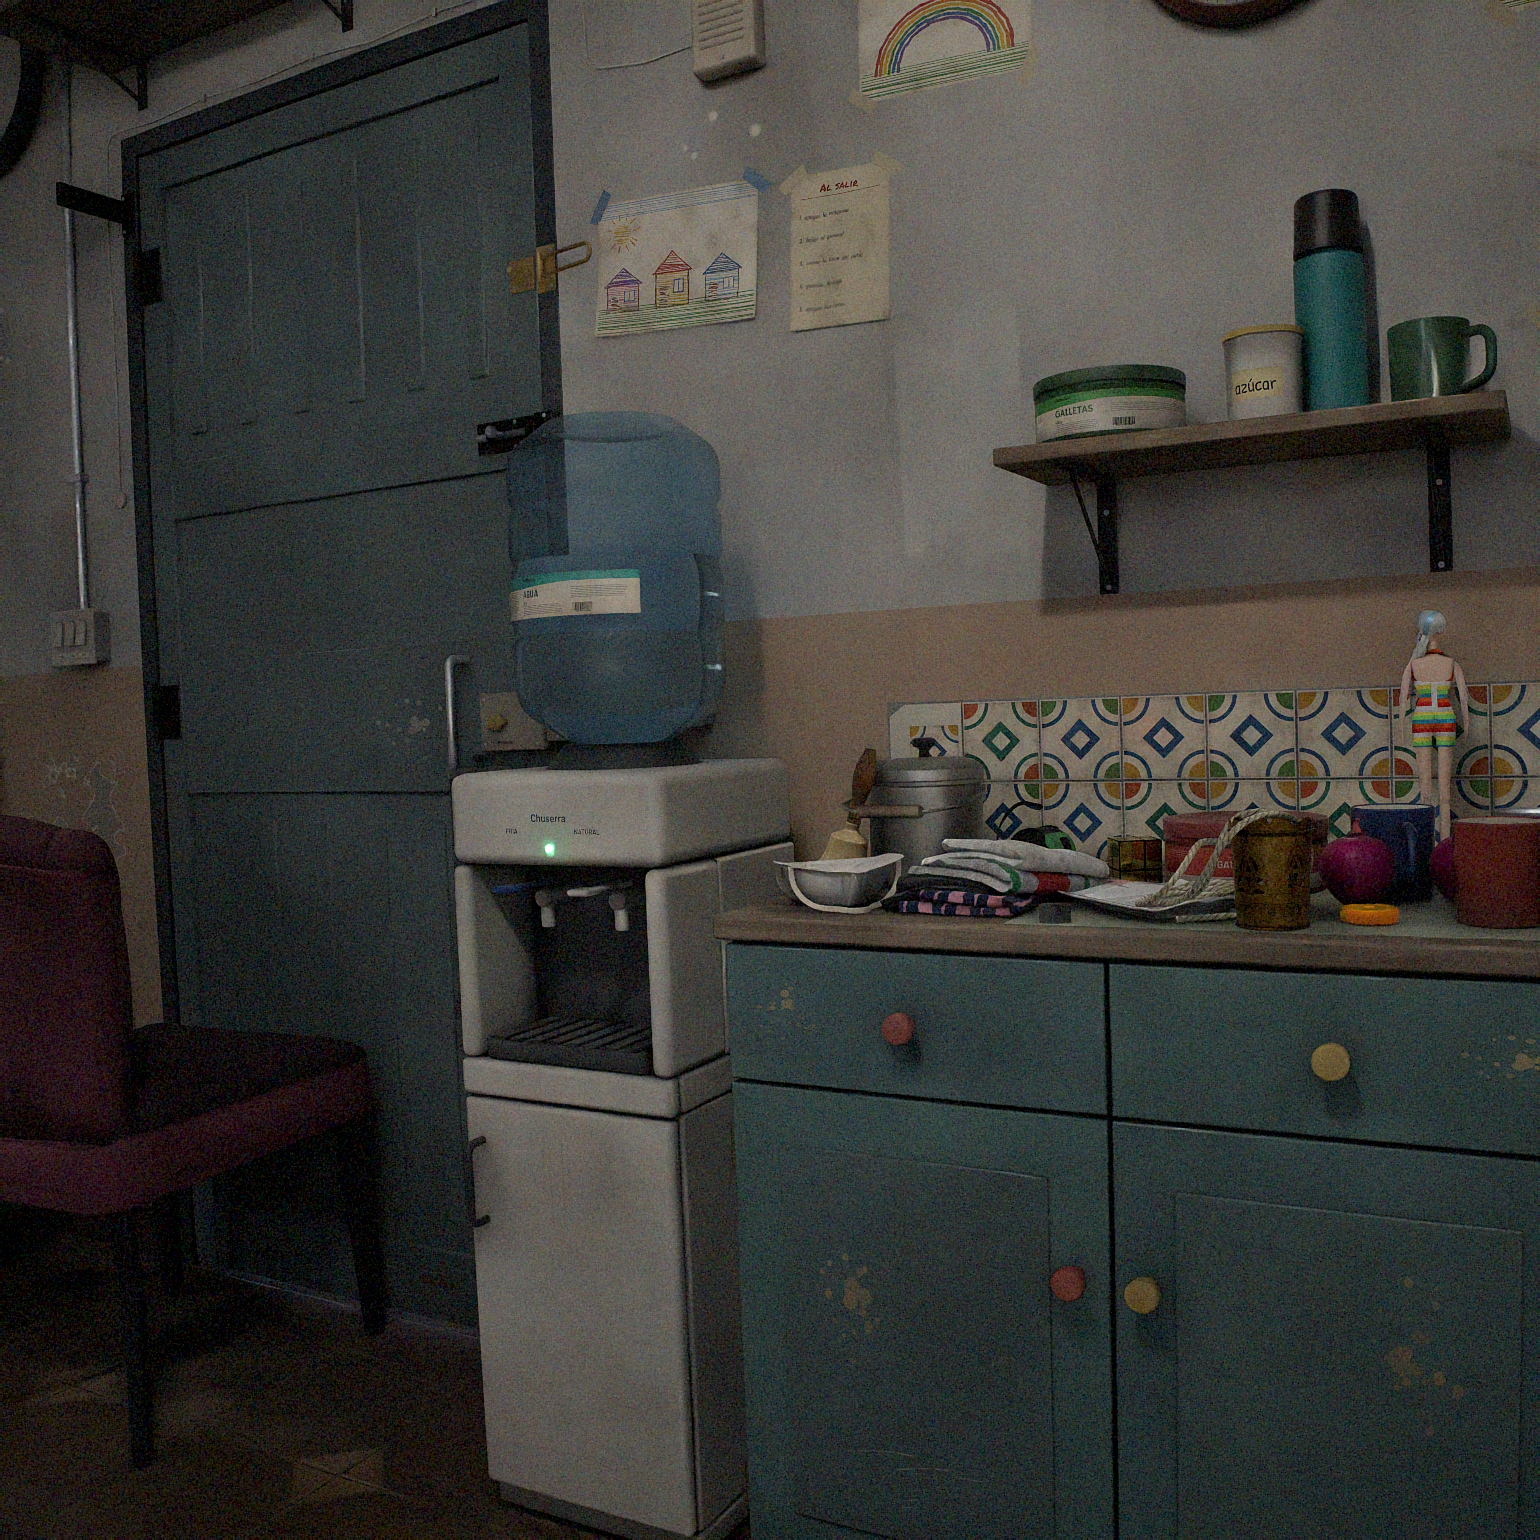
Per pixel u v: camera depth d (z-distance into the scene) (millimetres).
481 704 2220
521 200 2165
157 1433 2025
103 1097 1925
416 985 2373
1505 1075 1156
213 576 2556
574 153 2108
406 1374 2202
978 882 1447
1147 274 1717
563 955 1831
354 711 2391
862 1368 1458
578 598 1672
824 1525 1494
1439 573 1581
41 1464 1939
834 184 1906
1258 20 1635
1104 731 1767
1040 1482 1370
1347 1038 1215
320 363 2400
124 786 2684
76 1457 1958
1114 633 1763
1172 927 1312
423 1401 2111
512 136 2166
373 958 2417
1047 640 1804
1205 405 1693
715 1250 1691
